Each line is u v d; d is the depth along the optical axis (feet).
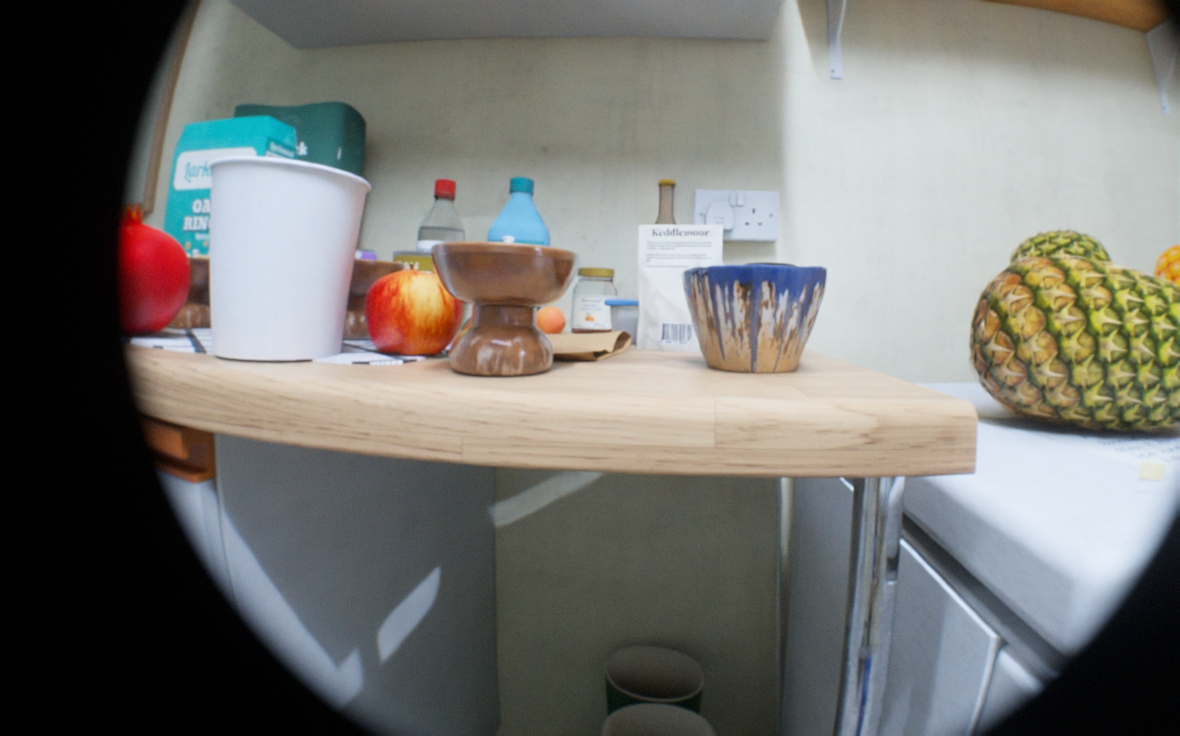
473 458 0.810
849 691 0.920
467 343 0.996
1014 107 2.862
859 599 0.936
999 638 0.769
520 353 1.003
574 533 2.692
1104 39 2.898
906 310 2.771
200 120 2.933
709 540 2.680
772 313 1.140
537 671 2.624
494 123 2.891
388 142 2.891
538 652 2.634
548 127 2.884
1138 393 1.126
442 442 0.812
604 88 2.899
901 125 2.859
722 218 2.632
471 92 2.909
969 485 0.950
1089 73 2.878
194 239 1.927
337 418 0.817
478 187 2.860
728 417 0.812
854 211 2.821
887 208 2.820
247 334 0.957
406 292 1.187
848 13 2.922
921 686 0.981
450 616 2.077
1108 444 1.157
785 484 2.701
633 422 0.812
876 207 2.821
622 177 2.854
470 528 2.353
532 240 2.491
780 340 1.164
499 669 2.626
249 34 2.978
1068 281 1.289
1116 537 0.635
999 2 2.905
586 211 2.840
